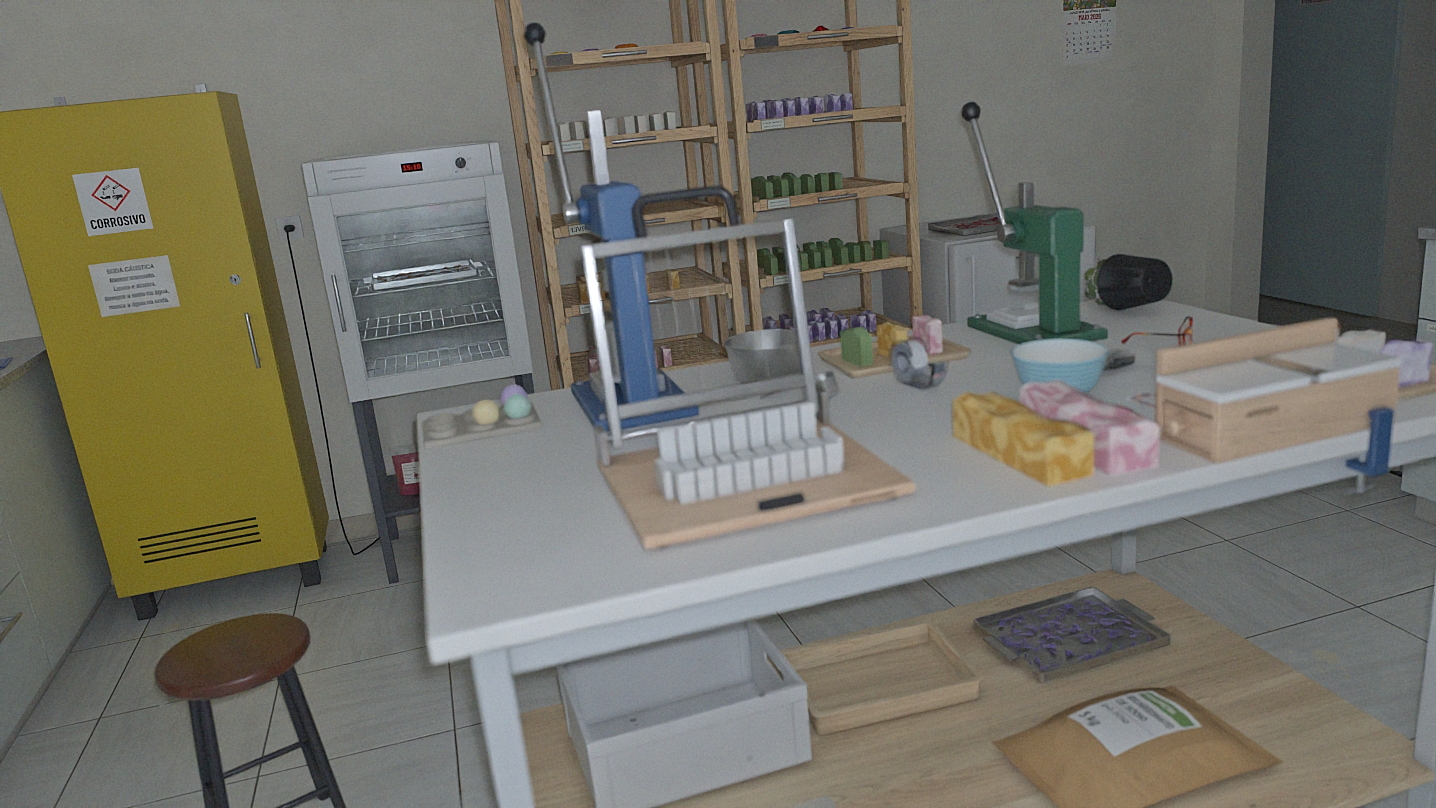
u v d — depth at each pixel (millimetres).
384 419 3589
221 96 2909
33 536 2744
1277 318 5324
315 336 3455
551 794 1844
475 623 1106
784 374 1871
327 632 2993
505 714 1171
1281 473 1425
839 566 1201
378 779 2293
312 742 1992
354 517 3636
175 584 3149
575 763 1925
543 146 3051
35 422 2890
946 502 1296
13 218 2783
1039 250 1934
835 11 3680
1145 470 1332
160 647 3001
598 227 1659
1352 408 1372
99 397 2956
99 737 2565
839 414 1679
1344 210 5193
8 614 2520
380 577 3325
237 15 3153
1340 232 5238
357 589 3255
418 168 2972
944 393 1733
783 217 3819
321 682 2723
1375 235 5045
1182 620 2198
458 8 3326
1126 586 2363
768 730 1807
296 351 3450
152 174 2853
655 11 3503
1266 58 4066
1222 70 4139
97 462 2998
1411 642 2411
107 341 2926
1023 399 1520
